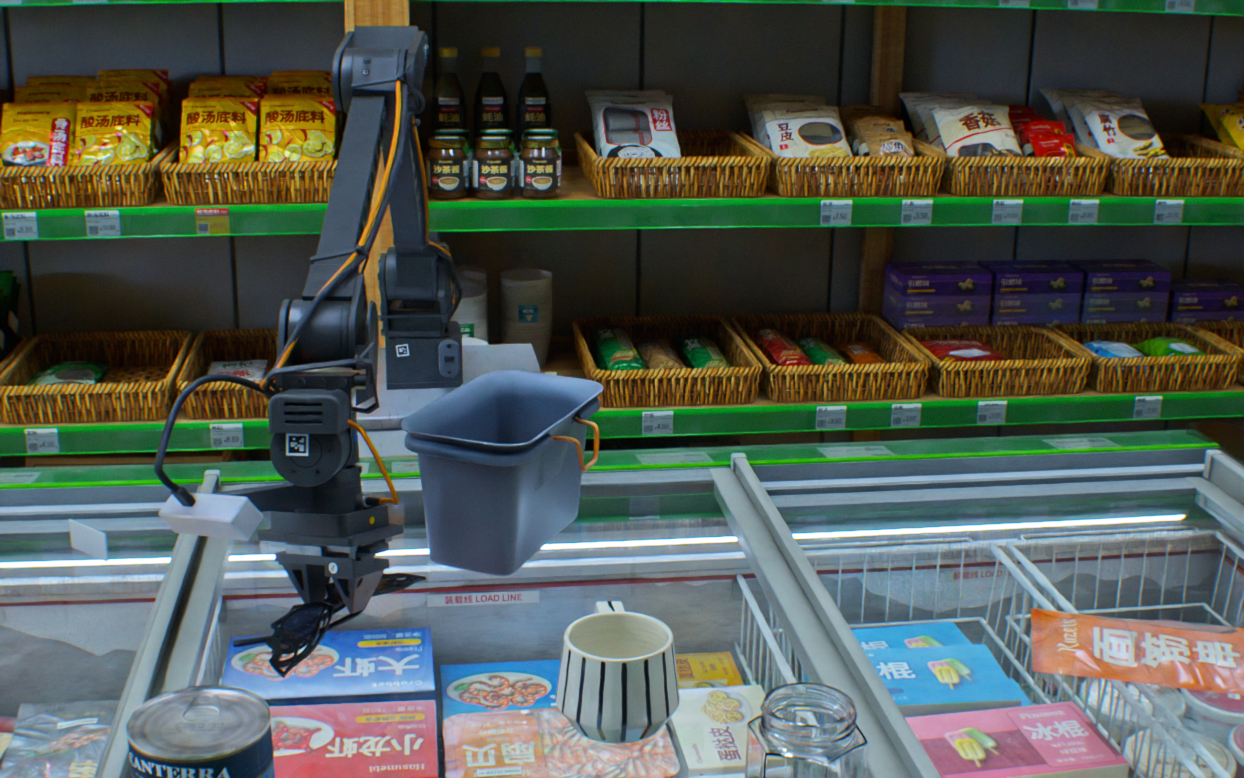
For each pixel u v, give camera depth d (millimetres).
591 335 3087
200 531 1164
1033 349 3093
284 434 1177
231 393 2646
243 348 3018
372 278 2571
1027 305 3085
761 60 3041
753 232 3148
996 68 3112
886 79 3047
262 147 2630
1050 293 3085
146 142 2610
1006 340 3083
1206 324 3136
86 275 2982
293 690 1460
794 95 3040
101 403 2618
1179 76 3173
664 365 2859
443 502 1363
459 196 2610
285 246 3022
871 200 2684
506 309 2956
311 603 1257
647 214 2635
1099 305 3109
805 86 3069
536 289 2934
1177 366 2882
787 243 3165
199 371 2861
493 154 2585
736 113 3067
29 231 2493
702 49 3018
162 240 2983
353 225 1336
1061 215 2742
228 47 2888
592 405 1454
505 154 2594
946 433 3350
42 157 2577
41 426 2599
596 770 1361
